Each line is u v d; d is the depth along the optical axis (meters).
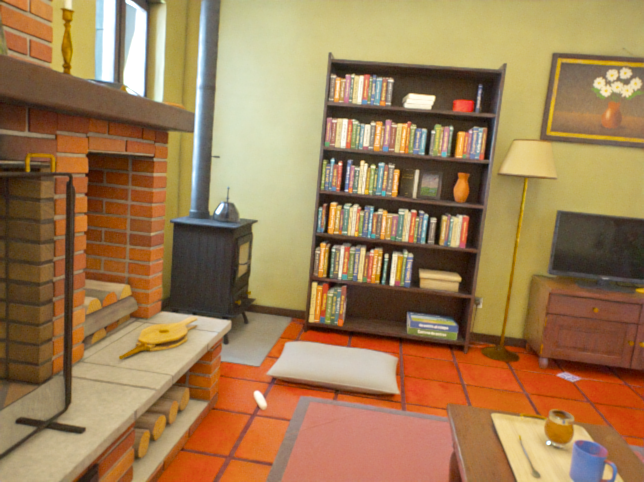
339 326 3.563
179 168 3.888
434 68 3.249
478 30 3.474
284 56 3.675
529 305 3.619
